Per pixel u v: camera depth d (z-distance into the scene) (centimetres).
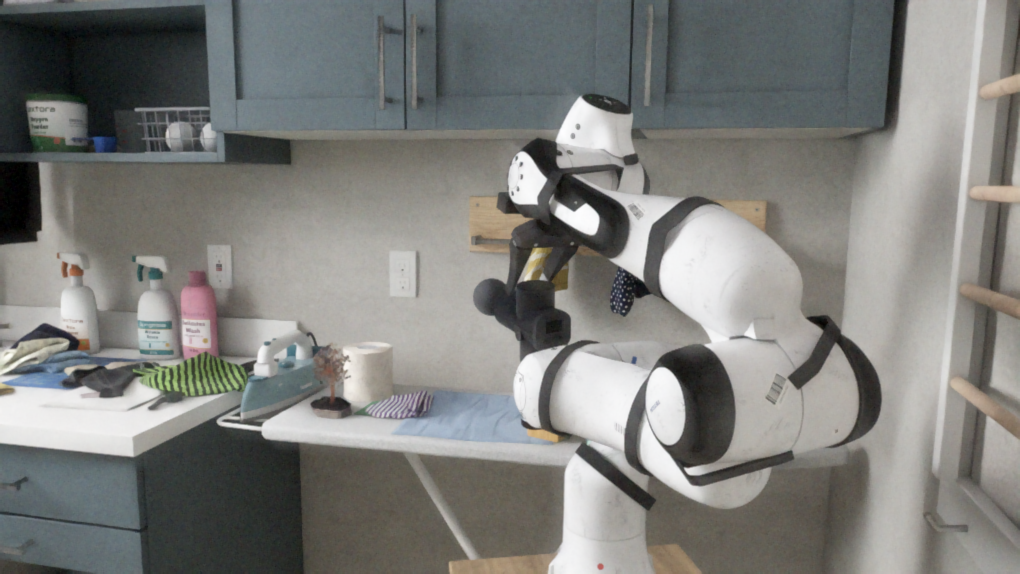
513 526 189.6
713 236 71.4
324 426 146.5
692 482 69.7
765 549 176.0
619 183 95.1
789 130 136.4
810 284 165.3
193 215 197.6
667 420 65.4
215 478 164.0
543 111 140.3
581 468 100.3
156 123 169.7
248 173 192.2
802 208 163.5
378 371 162.8
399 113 146.6
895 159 128.3
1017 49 81.9
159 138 170.5
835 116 129.2
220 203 195.3
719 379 63.8
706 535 178.7
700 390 63.3
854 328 152.9
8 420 144.9
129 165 199.8
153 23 179.4
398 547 197.9
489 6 140.6
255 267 195.6
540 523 187.8
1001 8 79.3
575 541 100.7
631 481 97.9
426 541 195.8
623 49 135.5
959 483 87.4
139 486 141.1
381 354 162.7
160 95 192.5
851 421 67.6
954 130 100.3
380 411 153.4
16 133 182.0
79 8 166.1
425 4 142.4
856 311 151.8
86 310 196.9
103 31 190.0
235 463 171.3
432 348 187.7
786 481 172.6
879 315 134.1
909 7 124.0
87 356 185.6
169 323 192.5
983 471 85.9
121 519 142.4
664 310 173.3
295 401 165.9
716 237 71.2
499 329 183.0
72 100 178.4
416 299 186.8
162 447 146.6
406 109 147.2
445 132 151.9
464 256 182.4
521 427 146.7
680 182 168.5
